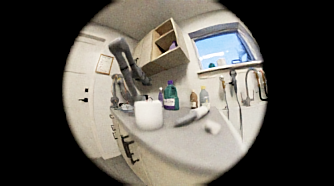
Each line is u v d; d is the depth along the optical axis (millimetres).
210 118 231
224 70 443
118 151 588
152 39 717
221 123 155
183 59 635
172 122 257
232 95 393
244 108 243
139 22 757
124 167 364
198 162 51
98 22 368
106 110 666
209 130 129
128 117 319
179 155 76
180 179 70
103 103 648
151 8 511
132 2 319
